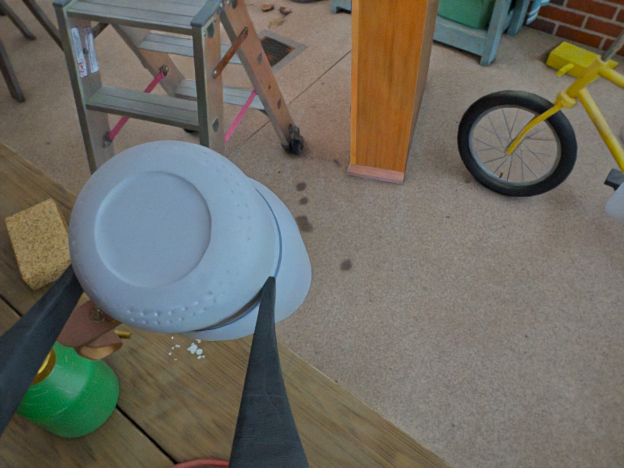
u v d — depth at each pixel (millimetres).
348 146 1950
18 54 2474
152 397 497
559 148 1519
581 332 1435
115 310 128
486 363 1395
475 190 1778
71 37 1256
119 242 127
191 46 1490
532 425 1289
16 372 132
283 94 2167
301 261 203
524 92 1487
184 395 497
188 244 127
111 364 521
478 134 1950
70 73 1307
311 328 1489
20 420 491
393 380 1381
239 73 2277
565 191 1753
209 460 451
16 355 132
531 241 1633
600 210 1694
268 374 130
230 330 180
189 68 2322
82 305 181
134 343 534
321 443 462
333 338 1466
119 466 460
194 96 1728
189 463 452
